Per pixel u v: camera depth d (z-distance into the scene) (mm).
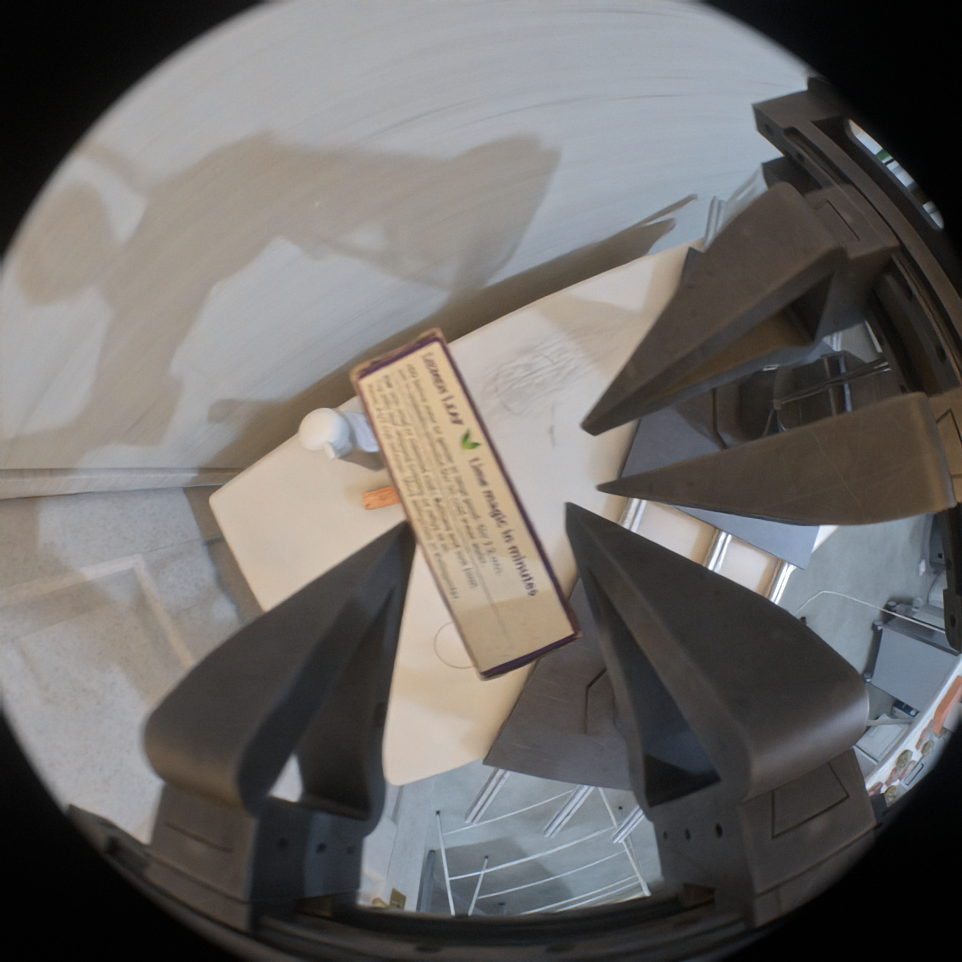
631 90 202
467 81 163
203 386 356
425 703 479
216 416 437
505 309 664
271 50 84
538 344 461
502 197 327
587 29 128
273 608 60
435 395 91
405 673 477
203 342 291
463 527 86
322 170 194
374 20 91
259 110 119
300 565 470
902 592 1360
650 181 383
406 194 264
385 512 468
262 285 276
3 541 178
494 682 478
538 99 199
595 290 458
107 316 175
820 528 473
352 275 343
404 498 88
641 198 427
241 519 467
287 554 469
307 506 467
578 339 461
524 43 137
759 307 56
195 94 83
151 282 184
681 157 335
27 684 148
